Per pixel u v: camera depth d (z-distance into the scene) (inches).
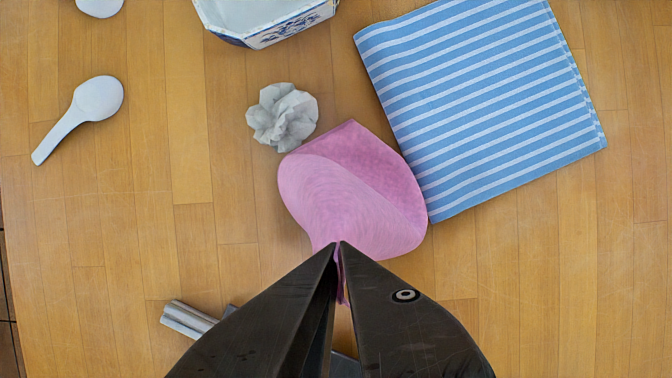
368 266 4.20
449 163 14.65
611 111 14.65
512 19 14.57
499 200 14.99
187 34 15.41
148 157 15.63
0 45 15.87
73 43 15.67
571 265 14.90
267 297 3.73
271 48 15.26
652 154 14.61
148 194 15.67
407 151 14.72
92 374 16.05
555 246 14.92
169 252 15.69
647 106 14.56
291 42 15.22
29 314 16.13
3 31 15.85
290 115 13.40
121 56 15.58
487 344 15.16
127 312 15.86
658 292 14.73
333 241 5.30
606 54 14.60
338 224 5.71
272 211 15.43
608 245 14.80
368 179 14.90
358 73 15.12
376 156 14.89
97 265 15.87
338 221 5.82
